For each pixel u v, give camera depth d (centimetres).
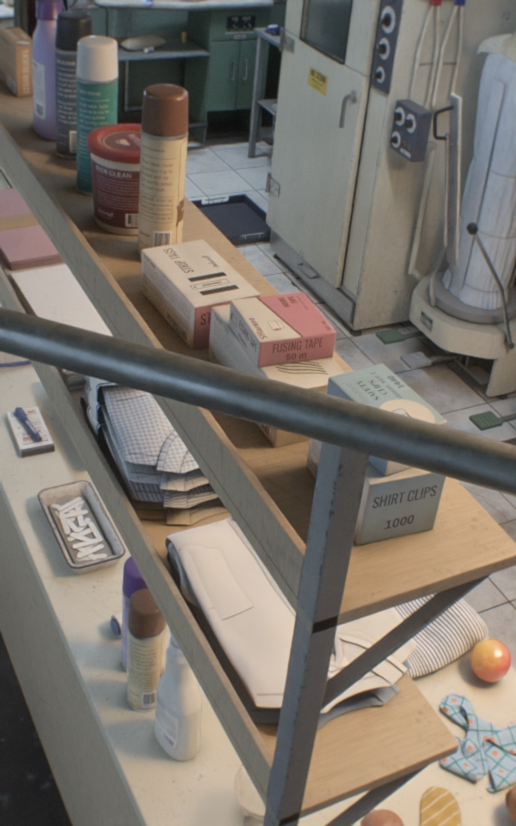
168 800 159.4
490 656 180.9
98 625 188.3
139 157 139.8
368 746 115.2
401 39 385.1
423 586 94.1
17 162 158.9
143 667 166.4
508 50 367.8
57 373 162.5
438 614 99.0
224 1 590.6
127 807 175.8
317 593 87.1
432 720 119.0
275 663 118.4
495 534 100.8
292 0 444.1
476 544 99.3
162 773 163.4
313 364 110.2
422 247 451.1
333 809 160.6
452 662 188.4
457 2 381.0
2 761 266.1
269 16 610.0
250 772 111.7
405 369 445.1
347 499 81.9
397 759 114.1
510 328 413.2
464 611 189.0
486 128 381.8
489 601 332.1
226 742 169.6
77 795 221.6
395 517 97.2
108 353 74.0
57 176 163.9
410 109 386.3
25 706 281.6
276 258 521.3
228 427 111.5
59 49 160.0
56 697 220.2
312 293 494.5
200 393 72.5
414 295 428.6
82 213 153.0
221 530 135.3
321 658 92.9
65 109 165.2
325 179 449.4
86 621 188.8
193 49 608.8
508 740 173.2
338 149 434.2
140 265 140.7
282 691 115.9
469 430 411.4
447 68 402.6
